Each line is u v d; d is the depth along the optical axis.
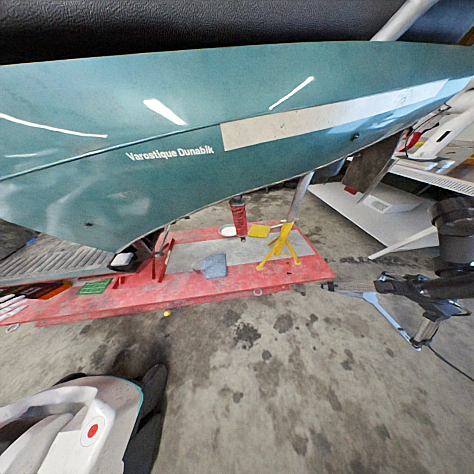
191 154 0.158
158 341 0.823
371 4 0.116
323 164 0.227
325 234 1.448
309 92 0.131
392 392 0.624
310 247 0.747
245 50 0.111
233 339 0.809
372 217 1.302
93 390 0.494
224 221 1.744
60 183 0.169
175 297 0.579
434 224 0.445
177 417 0.607
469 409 0.578
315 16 0.116
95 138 0.137
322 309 0.903
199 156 0.162
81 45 0.113
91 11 0.094
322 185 1.930
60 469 0.357
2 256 0.437
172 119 0.132
